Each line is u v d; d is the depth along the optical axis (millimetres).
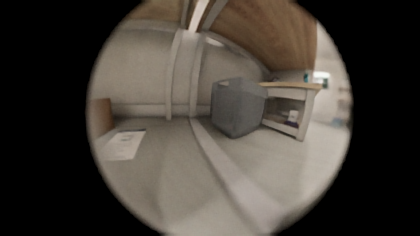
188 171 136
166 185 87
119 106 263
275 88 433
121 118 270
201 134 287
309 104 242
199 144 250
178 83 481
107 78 165
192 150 212
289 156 183
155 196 58
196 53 392
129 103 314
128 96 301
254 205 59
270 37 332
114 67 181
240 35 401
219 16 249
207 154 182
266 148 247
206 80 584
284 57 489
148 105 391
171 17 210
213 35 402
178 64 442
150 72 355
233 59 662
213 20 272
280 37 291
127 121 266
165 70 408
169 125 357
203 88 589
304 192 52
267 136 351
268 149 240
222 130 356
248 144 277
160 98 437
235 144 274
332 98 866
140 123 294
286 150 220
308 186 59
